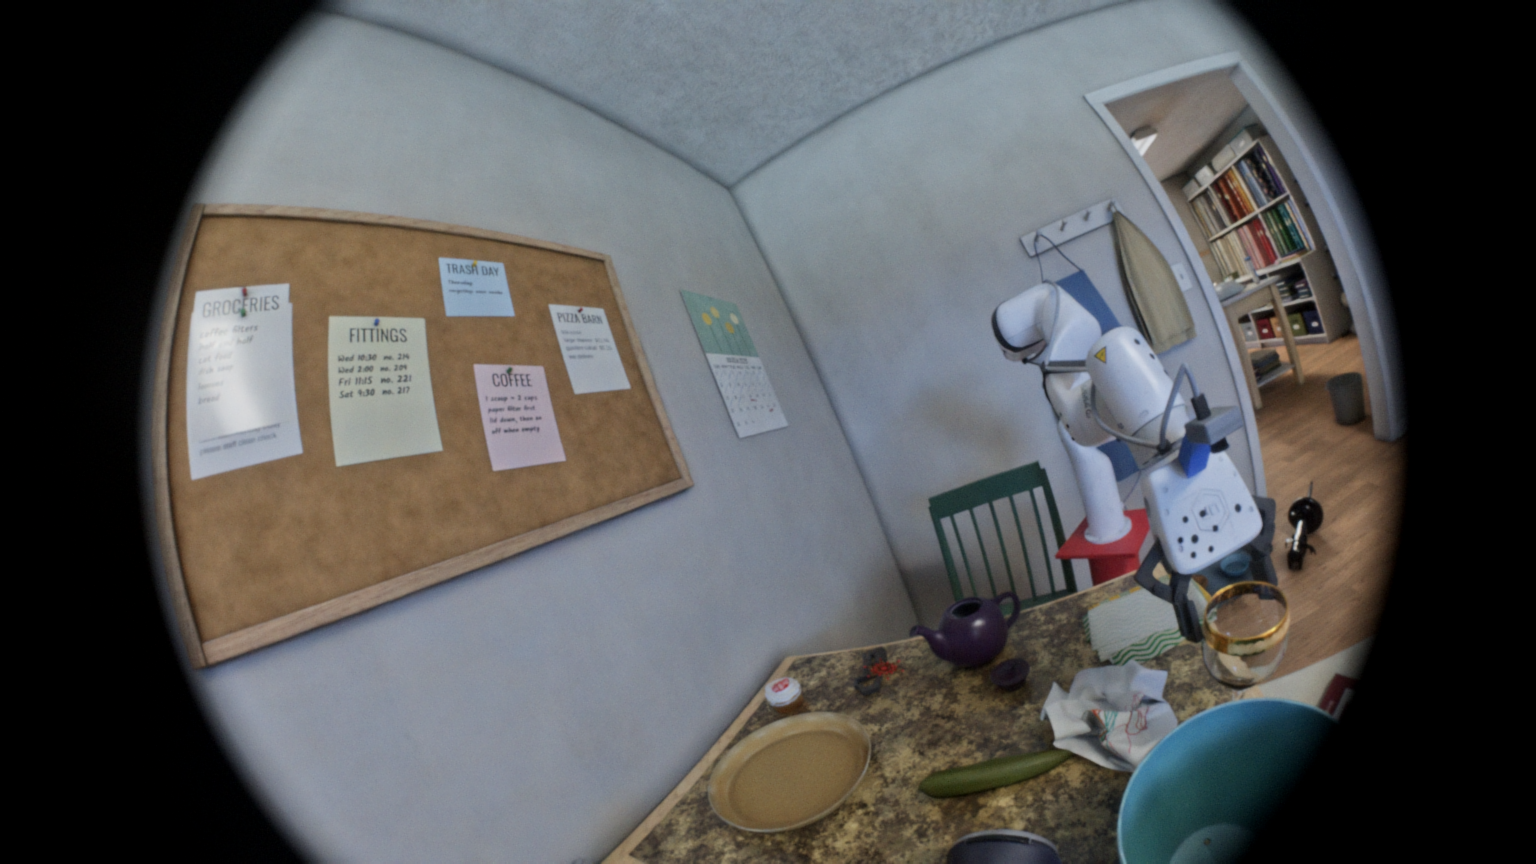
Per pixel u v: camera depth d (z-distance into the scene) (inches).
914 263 60.10
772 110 53.94
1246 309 63.30
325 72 9.69
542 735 15.12
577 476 23.74
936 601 66.27
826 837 12.28
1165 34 26.12
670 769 19.84
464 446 17.81
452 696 12.53
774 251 70.61
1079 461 29.29
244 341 7.71
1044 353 27.47
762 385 50.51
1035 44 40.27
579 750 16.22
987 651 19.43
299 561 8.68
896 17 37.47
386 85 15.00
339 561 10.32
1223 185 86.42
